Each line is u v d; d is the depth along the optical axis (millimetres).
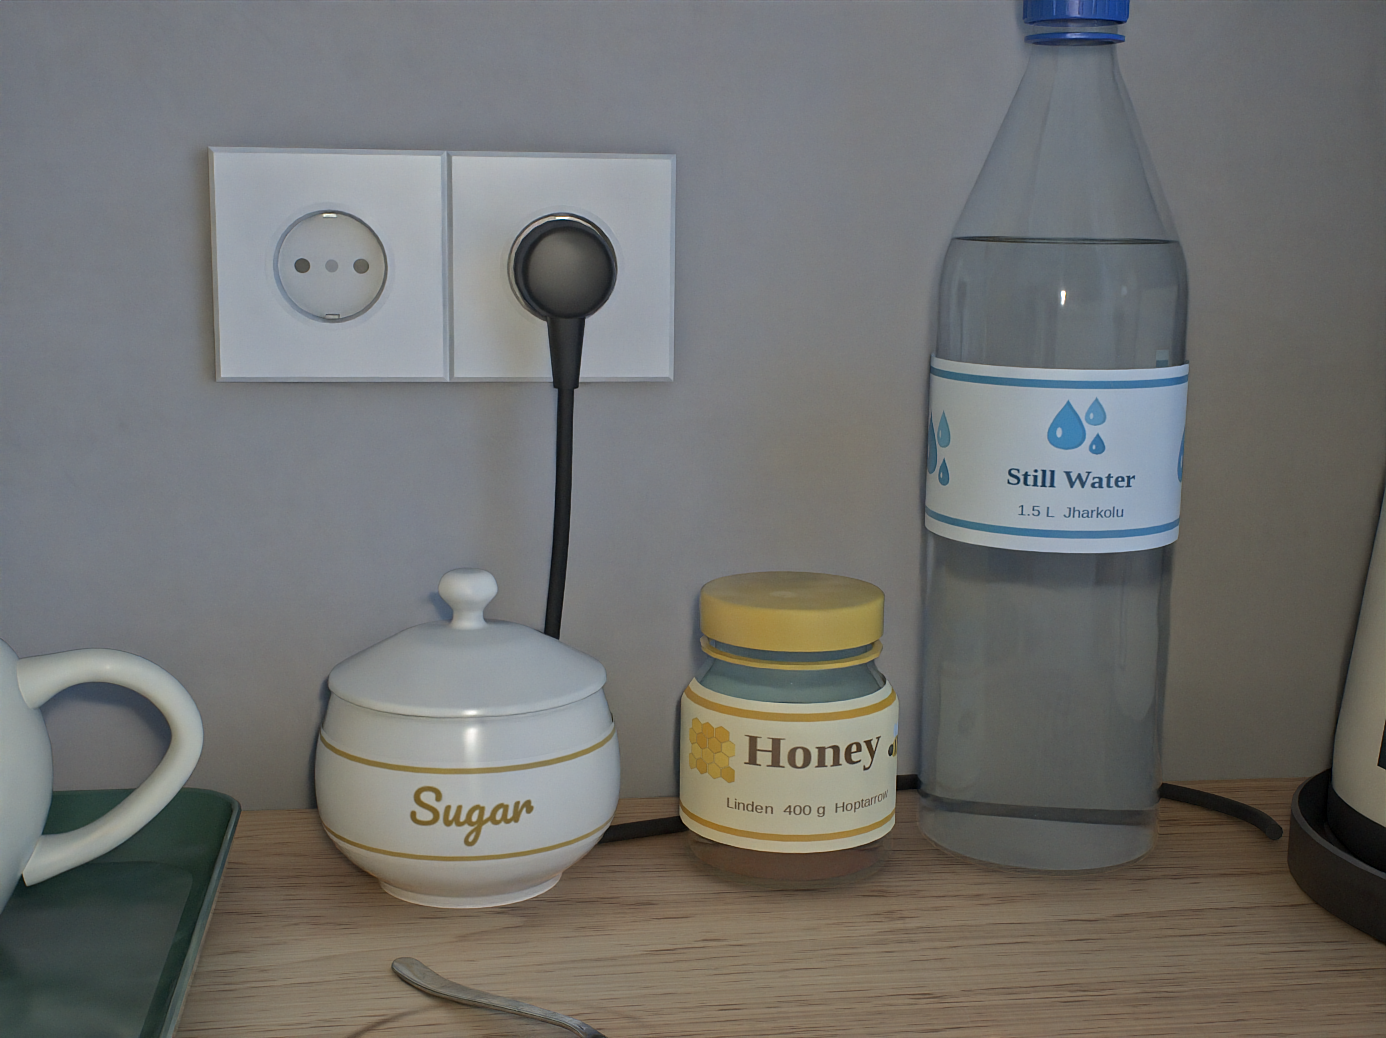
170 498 679
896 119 691
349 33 659
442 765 564
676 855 640
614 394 695
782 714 596
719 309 695
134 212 660
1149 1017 519
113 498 676
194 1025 507
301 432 681
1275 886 619
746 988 534
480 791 565
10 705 528
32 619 680
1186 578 740
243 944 561
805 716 596
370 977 539
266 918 581
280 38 656
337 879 614
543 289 646
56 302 662
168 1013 461
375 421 684
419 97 666
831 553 718
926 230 700
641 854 640
